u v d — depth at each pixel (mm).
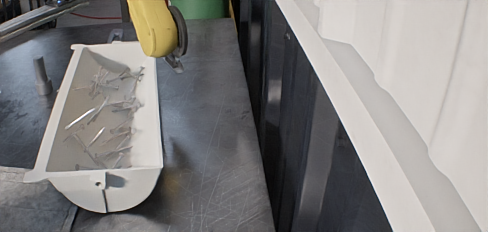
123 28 880
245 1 948
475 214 132
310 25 306
